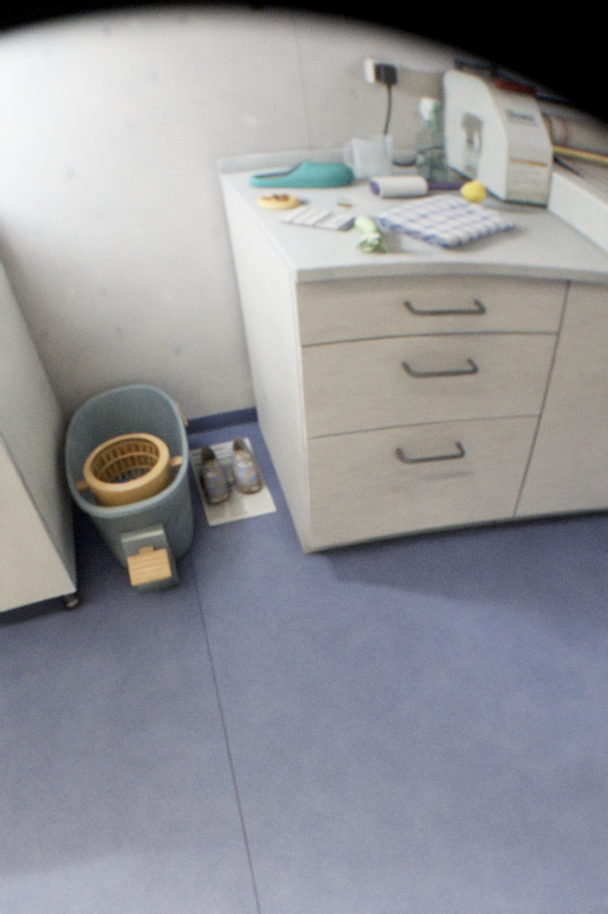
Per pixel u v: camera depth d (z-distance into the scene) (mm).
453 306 863
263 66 769
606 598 1378
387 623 1430
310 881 1234
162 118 883
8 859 1337
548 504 1348
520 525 1493
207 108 869
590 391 1028
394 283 824
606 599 1377
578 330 890
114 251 1195
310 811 1289
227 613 1498
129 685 1459
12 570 1330
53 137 884
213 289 1335
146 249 1204
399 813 1260
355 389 1027
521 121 689
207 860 1279
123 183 1029
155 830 1319
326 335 916
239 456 1617
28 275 1209
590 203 728
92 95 801
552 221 833
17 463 1106
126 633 1516
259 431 1736
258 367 1426
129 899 1270
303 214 852
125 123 883
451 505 1332
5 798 1394
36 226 1091
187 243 1204
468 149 854
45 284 1243
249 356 1520
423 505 1325
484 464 1220
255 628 1471
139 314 1374
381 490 1271
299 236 827
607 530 1456
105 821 1341
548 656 1342
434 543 1501
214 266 1273
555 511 1372
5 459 1062
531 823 1207
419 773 1285
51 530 1291
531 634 1369
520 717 1297
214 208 1121
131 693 1450
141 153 962
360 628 1434
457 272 776
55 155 929
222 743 1373
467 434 1140
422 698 1348
